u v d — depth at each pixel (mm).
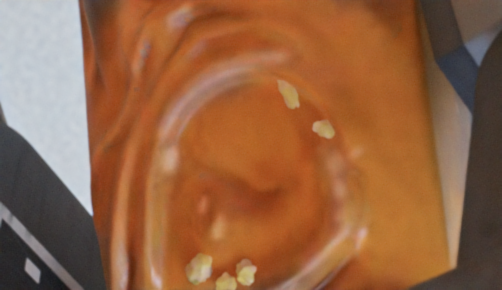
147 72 98
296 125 93
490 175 58
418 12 92
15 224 106
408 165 90
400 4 92
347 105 91
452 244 91
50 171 116
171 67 96
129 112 98
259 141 94
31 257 105
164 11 98
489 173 58
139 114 97
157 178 96
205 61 95
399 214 90
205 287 95
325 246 90
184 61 96
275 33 93
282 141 93
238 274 93
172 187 96
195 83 95
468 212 57
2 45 238
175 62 96
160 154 96
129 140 97
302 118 93
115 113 100
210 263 95
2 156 110
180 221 96
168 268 97
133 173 97
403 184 90
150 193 96
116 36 101
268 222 93
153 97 97
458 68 72
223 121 95
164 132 95
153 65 98
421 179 90
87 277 112
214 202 94
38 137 239
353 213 90
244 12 95
